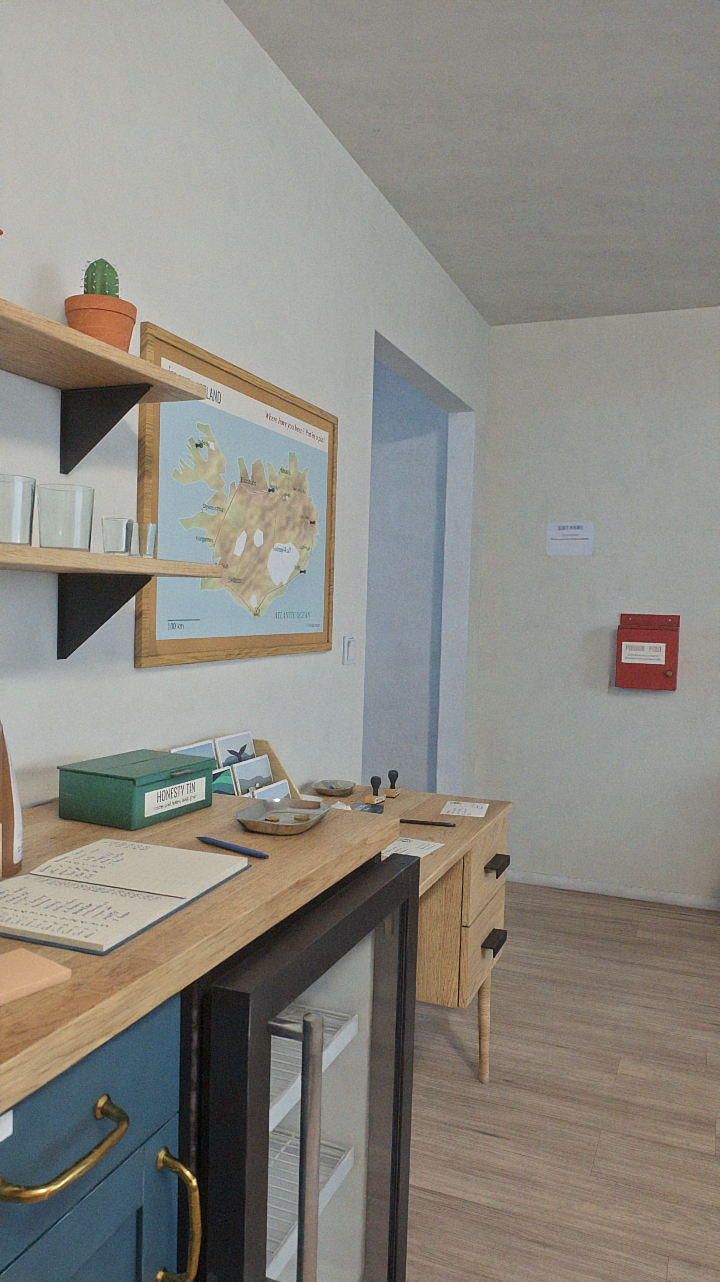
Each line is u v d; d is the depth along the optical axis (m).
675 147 2.392
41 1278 0.722
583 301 3.630
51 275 1.428
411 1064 1.414
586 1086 2.313
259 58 2.003
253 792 1.829
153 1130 0.864
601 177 2.576
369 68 2.080
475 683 4.041
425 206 2.804
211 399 1.864
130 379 1.376
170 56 1.693
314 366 2.342
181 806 1.401
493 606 4.035
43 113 1.392
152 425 1.669
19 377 1.375
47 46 1.392
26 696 1.422
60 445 1.464
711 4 1.815
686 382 3.690
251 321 2.027
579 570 3.884
